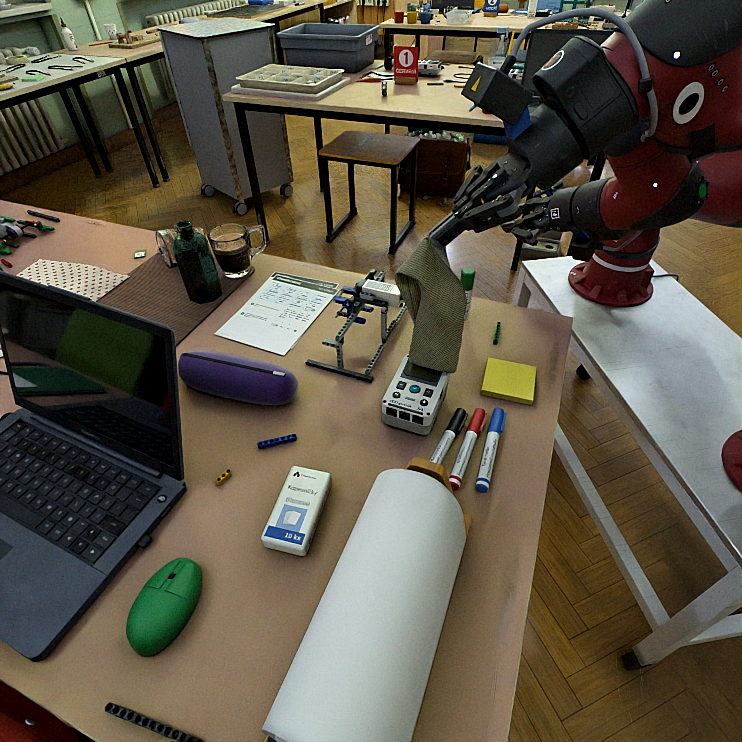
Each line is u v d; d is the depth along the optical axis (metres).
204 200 2.925
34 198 3.019
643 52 0.424
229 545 0.551
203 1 4.220
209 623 0.490
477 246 2.428
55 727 0.481
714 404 0.937
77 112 3.412
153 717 0.434
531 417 0.678
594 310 1.167
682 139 0.521
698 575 1.206
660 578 1.204
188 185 3.100
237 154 2.546
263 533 0.536
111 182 3.173
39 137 3.089
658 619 0.946
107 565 0.523
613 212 0.720
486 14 3.278
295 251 2.443
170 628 0.466
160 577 0.497
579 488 1.180
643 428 0.906
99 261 1.029
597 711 1.008
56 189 3.114
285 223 2.672
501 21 3.136
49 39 3.094
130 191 3.056
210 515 0.580
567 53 0.440
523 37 0.445
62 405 0.642
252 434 0.670
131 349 0.537
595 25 2.930
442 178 2.781
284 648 0.472
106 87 3.429
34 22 3.014
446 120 1.713
